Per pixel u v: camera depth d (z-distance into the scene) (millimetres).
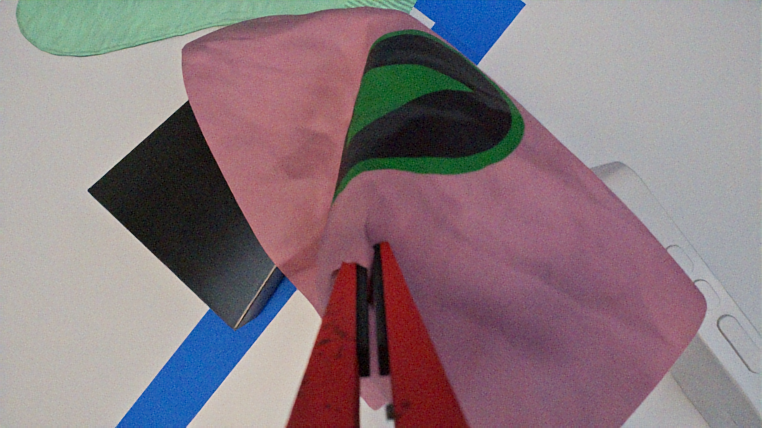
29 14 259
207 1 250
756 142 227
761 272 227
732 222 228
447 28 240
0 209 263
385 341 79
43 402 261
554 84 236
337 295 88
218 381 251
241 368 251
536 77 237
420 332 77
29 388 262
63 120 260
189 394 253
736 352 159
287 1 245
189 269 218
